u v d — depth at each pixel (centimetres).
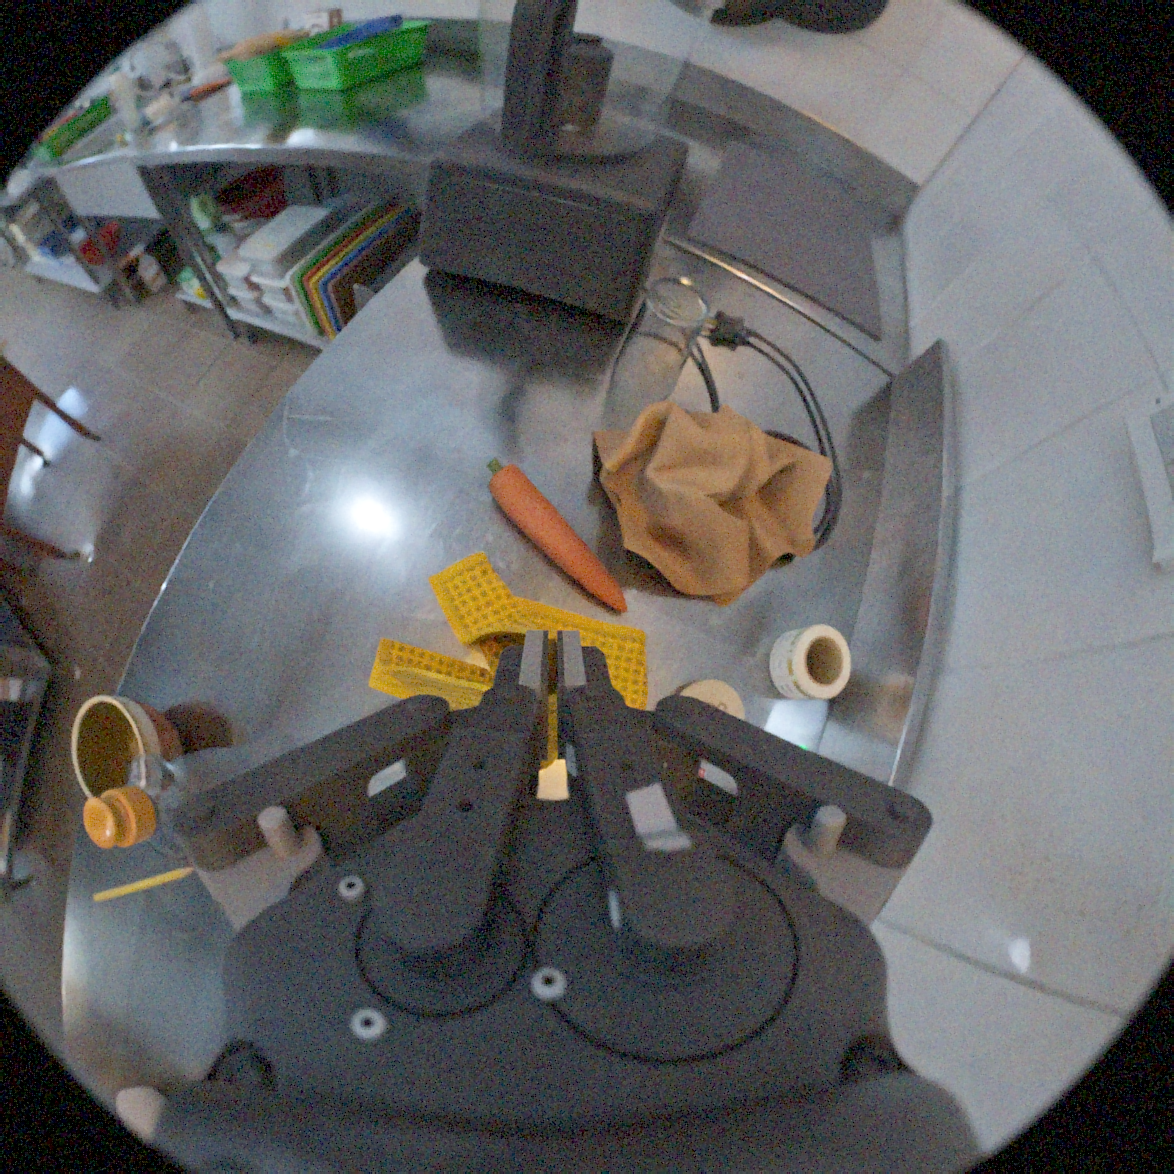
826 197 61.2
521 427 39.0
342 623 33.0
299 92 52.2
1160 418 12.0
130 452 115.2
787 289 50.2
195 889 25.5
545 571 36.5
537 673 11.0
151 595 108.2
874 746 30.0
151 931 23.1
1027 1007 9.5
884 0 23.2
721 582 35.7
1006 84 24.8
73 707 93.4
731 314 46.8
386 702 32.3
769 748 7.9
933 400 39.0
